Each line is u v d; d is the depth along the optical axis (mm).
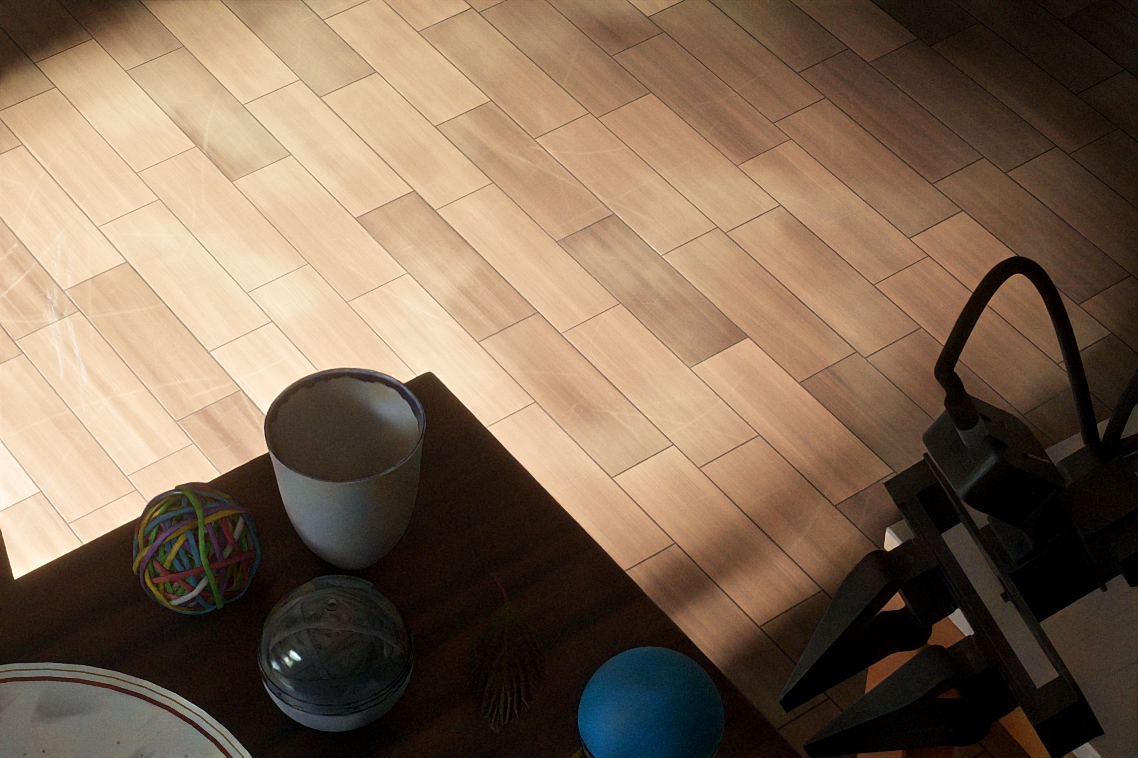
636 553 2456
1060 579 1210
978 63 2921
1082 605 1420
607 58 2925
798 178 2796
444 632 1420
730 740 1374
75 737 1361
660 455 2536
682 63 2919
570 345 2633
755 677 2361
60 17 2970
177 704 1363
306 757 1366
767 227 2746
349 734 1376
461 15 2973
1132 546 1186
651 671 1316
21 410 2573
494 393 2589
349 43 2941
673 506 2494
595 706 1318
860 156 2819
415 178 2794
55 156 2816
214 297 2676
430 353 2625
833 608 1241
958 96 2884
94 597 1435
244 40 2944
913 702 1193
